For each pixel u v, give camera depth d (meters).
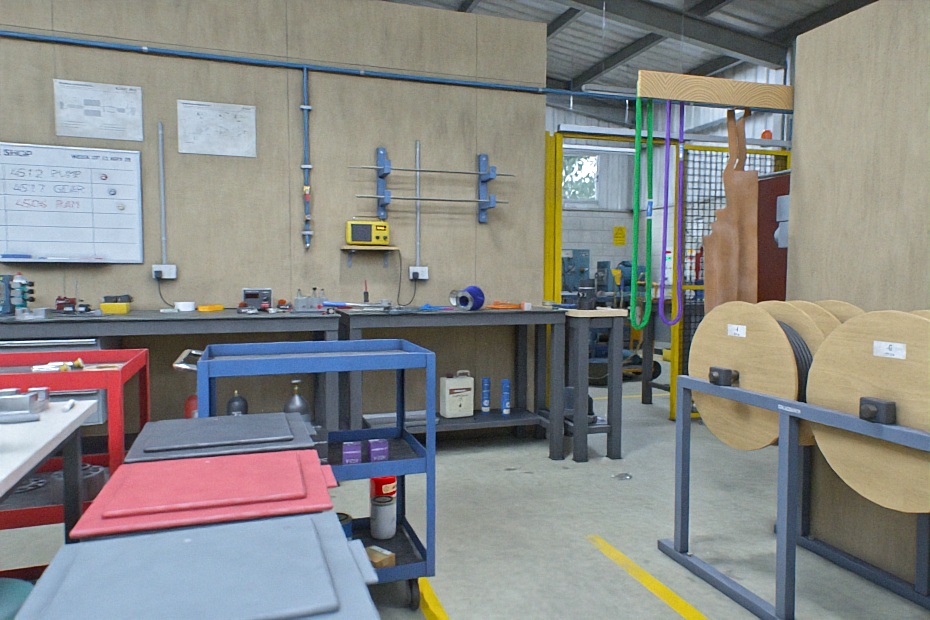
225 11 3.822
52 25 3.567
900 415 1.738
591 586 2.349
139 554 0.933
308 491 1.231
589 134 4.621
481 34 4.304
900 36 2.334
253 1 3.866
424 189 4.245
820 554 2.623
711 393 2.347
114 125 3.677
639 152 2.621
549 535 2.800
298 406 3.412
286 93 3.950
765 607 2.139
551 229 4.588
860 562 2.483
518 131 4.423
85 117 3.632
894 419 1.728
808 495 2.717
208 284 3.876
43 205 3.587
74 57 3.605
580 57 8.963
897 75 2.344
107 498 1.199
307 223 3.995
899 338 1.736
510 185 4.428
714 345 2.454
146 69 3.714
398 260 4.219
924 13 2.255
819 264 2.659
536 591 2.310
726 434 2.401
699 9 7.019
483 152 4.355
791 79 7.397
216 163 3.852
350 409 3.530
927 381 1.669
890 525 2.395
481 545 2.694
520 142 4.432
